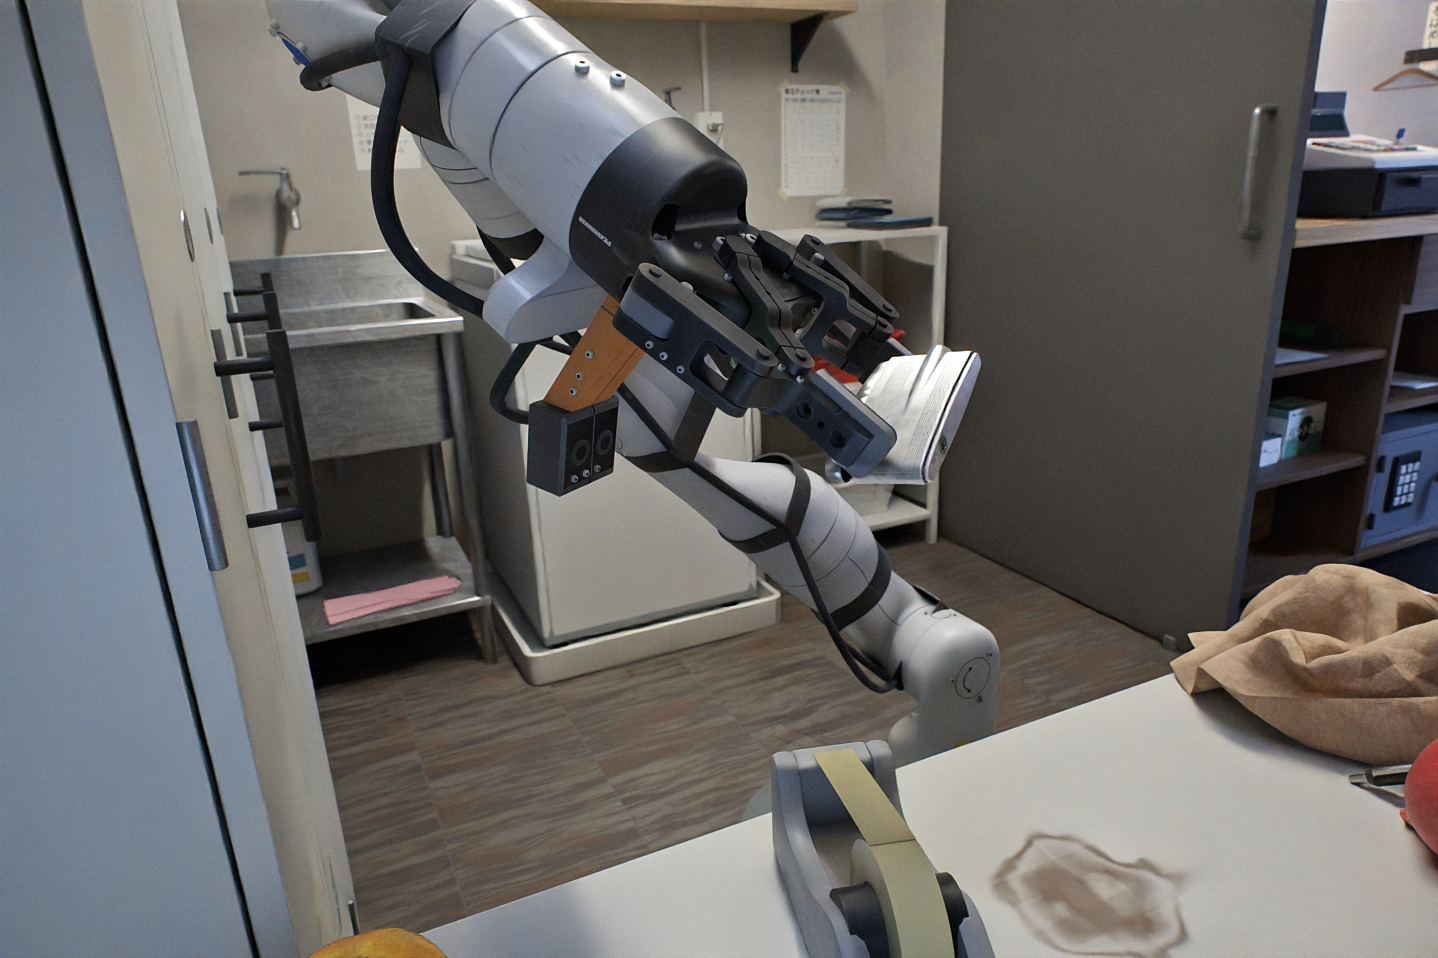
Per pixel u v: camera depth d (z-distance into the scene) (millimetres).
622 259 361
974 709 870
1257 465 1856
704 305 325
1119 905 417
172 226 471
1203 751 524
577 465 445
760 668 2091
